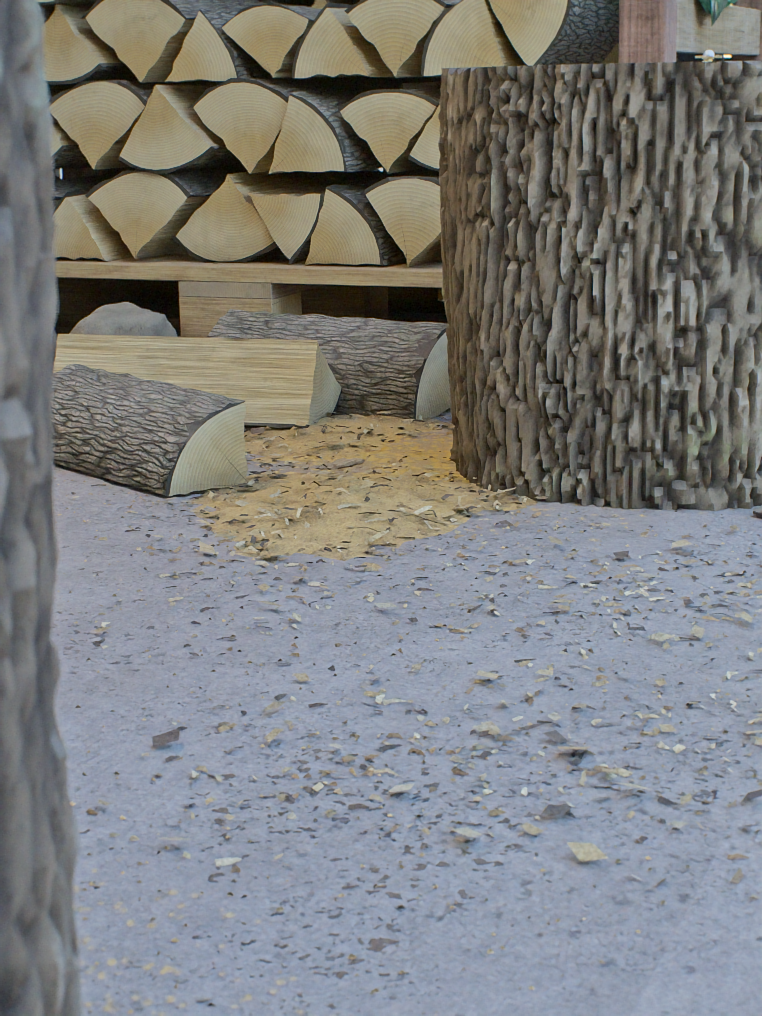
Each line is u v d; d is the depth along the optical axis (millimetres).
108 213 2559
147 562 1494
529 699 1140
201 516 1651
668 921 840
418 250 2384
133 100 2518
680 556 1482
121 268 2543
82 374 1952
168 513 1666
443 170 1781
